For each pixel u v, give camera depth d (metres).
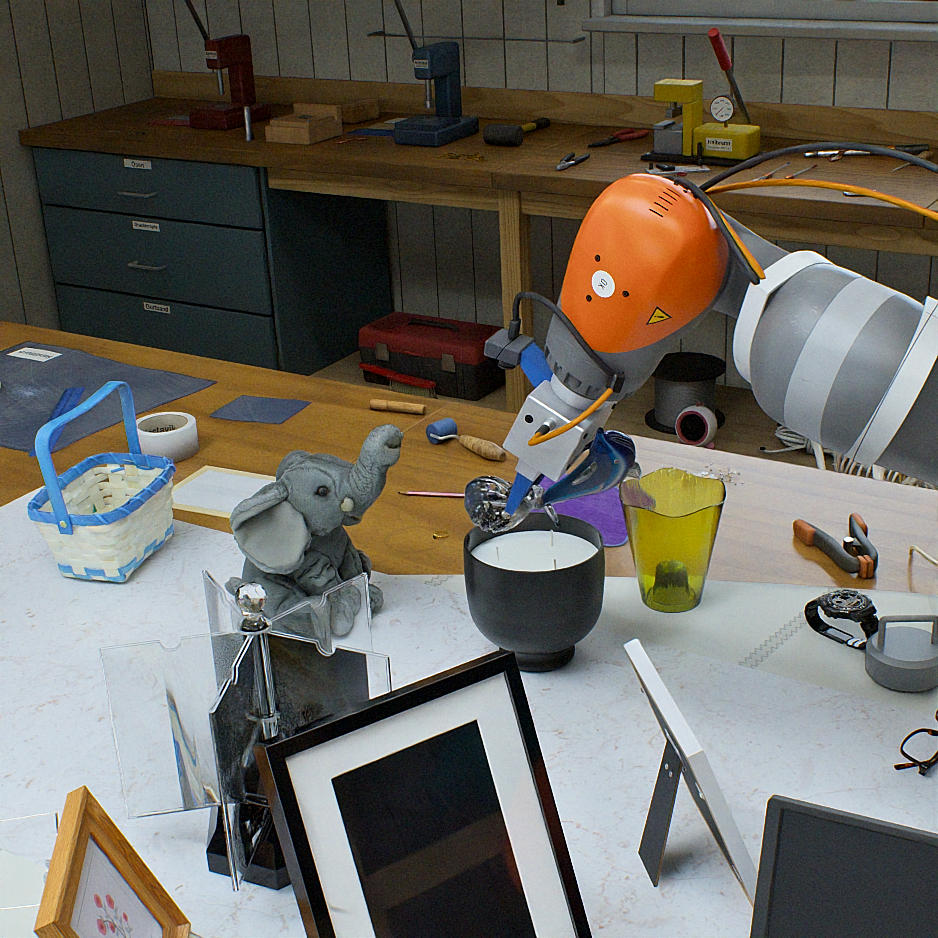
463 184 3.818
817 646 1.746
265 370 2.743
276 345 4.457
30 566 2.035
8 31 4.555
